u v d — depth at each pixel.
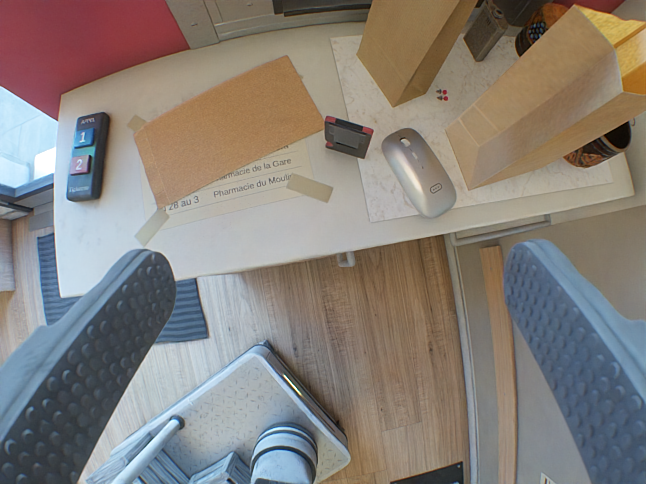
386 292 1.308
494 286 0.957
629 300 0.441
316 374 1.267
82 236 0.355
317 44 0.389
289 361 1.268
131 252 0.089
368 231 0.368
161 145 0.368
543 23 0.320
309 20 0.379
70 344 0.054
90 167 0.343
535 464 0.740
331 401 1.258
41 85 0.330
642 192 0.388
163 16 0.307
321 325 1.287
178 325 1.259
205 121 0.371
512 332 0.892
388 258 1.321
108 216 0.358
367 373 1.274
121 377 0.069
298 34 0.390
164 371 1.242
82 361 0.057
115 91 0.374
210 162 0.367
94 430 0.055
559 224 0.636
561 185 0.382
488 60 0.396
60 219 0.355
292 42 0.388
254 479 0.722
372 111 0.381
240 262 0.360
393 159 0.358
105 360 0.064
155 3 0.282
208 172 0.366
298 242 0.364
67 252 0.352
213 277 1.289
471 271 1.140
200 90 0.378
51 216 1.281
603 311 0.052
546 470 0.679
